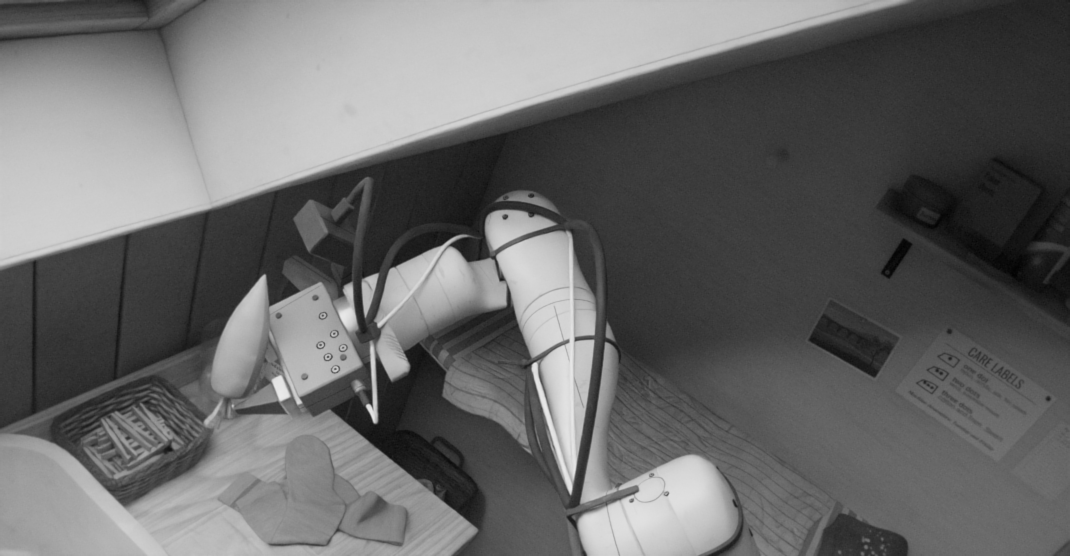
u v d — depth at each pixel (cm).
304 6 66.4
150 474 94.8
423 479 188.2
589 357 64.0
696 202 147.4
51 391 97.4
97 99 70.9
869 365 139.1
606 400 63.7
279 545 99.9
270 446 112.8
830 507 141.8
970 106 118.3
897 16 75.6
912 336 133.8
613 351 65.9
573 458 57.5
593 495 56.9
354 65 65.5
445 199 157.5
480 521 201.5
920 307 131.6
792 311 144.0
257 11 69.4
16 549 84.8
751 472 142.4
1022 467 129.6
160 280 103.7
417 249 159.9
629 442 137.5
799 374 146.8
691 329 155.6
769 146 137.2
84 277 92.0
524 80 57.9
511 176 166.3
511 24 57.1
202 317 115.5
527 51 57.1
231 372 67.8
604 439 62.5
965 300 127.3
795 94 132.2
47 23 64.6
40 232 65.4
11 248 63.2
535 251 70.7
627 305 161.4
